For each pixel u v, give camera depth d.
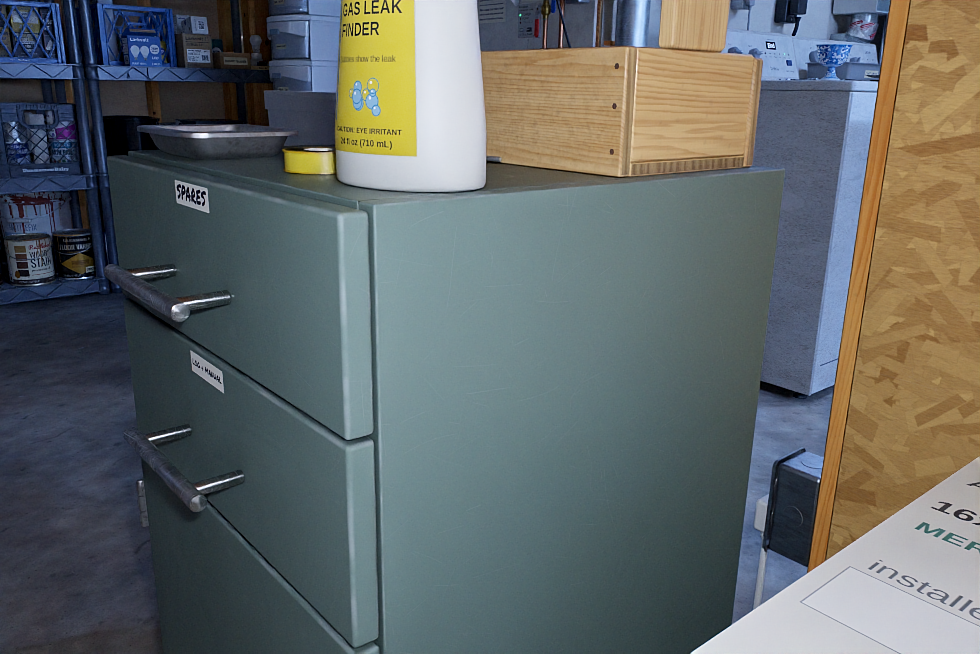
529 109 0.600
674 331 0.590
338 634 0.484
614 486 0.586
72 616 1.374
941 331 0.668
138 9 3.419
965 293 0.649
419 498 0.467
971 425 0.662
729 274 0.620
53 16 3.132
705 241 0.590
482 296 0.462
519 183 0.503
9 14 3.049
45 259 3.303
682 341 0.600
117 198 0.677
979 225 0.633
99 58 3.404
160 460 0.566
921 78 0.647
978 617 0.402
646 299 0.561
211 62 3.569
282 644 0.552
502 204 0.456
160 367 0.663
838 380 0.758
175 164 0.610
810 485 0.805
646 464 0.606
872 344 0.715
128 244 0.675
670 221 0.558
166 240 0.598
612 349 0.549
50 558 1.540
